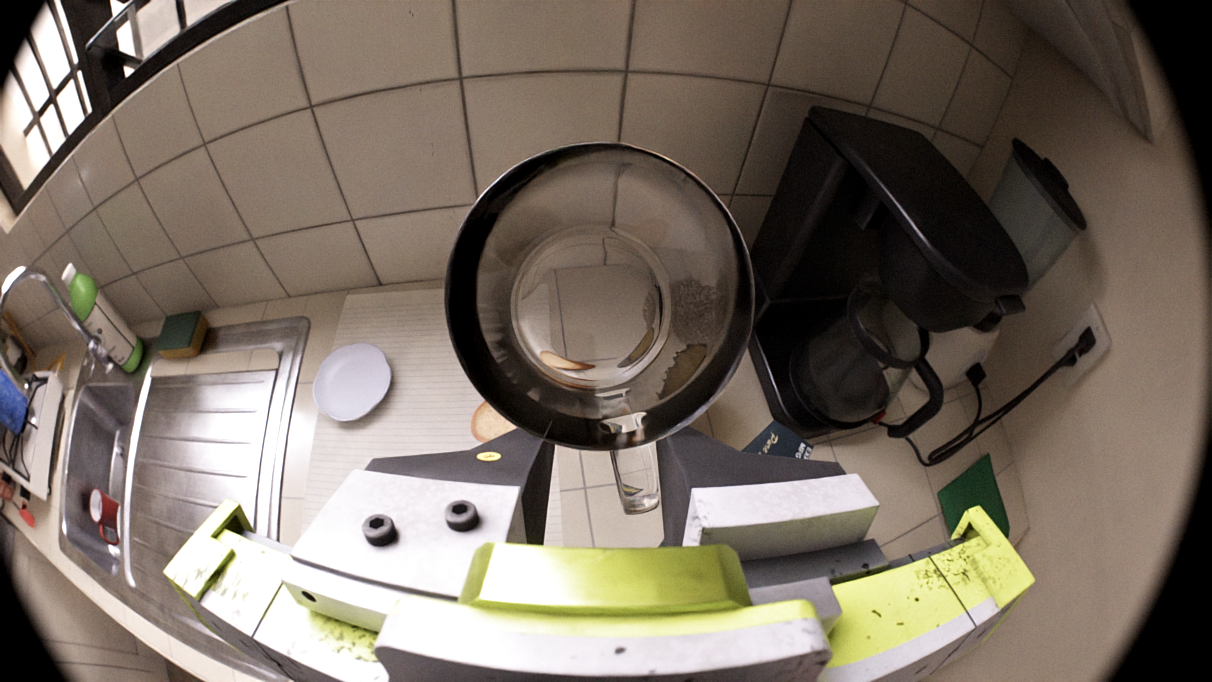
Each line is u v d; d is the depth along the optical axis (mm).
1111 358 212
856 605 54
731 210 541
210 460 383
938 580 52
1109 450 192
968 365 424
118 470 439
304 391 454
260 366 467
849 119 320
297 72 292
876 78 372
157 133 261
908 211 240
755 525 66
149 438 374
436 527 66
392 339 506
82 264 318
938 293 250
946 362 437
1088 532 190
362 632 51
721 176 491
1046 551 283
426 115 372
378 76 325
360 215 455
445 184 446
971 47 300
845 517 66
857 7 297
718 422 467
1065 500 274
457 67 338
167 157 293
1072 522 240
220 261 449
